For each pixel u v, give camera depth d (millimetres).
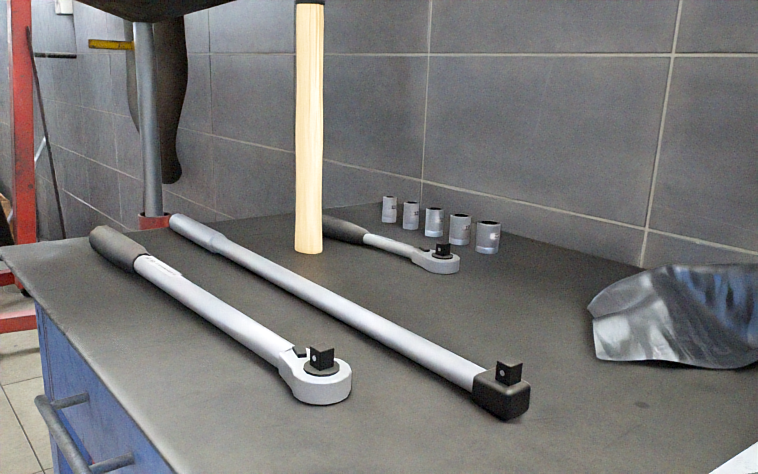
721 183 718
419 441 394
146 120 1177
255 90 1508
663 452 392
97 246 733
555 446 394
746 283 564
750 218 700
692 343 525
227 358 498
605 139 822
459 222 852
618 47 791
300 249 795
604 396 459
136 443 519
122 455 530
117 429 560
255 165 1559
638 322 537
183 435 391
